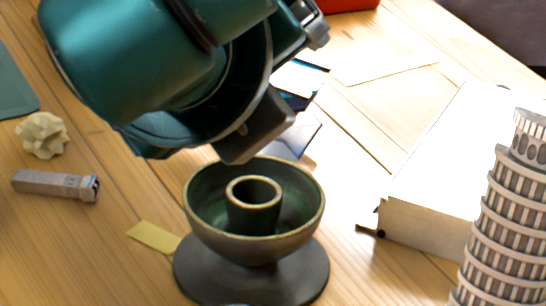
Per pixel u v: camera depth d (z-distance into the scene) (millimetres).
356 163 763
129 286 619
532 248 529
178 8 323
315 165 755
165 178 719
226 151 432
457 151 727
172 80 328
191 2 322
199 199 638
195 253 645
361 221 699
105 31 316
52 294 602
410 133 806
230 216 621
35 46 852
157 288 621
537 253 530
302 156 763
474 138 744
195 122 401
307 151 769
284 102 458
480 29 1497
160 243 657
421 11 990
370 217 704
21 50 844
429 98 854
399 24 962
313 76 738
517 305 543
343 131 798
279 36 433
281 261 648
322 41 562
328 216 705
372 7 977
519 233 526
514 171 517
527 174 511
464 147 732
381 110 830
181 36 320
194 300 613
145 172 722
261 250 596
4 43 850
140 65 318
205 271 632
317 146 776
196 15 324
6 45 848
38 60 834
